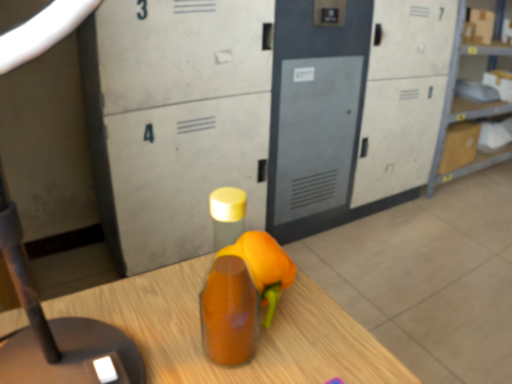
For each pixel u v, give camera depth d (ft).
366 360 1.411
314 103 5.428
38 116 5.090
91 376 1.170
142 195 4.727
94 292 1.664
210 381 1.321
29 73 4.785
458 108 7.590
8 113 4.846
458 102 7.988
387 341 4.801
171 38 4.104
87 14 0.863
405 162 6.998
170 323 1.546
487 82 8.798
